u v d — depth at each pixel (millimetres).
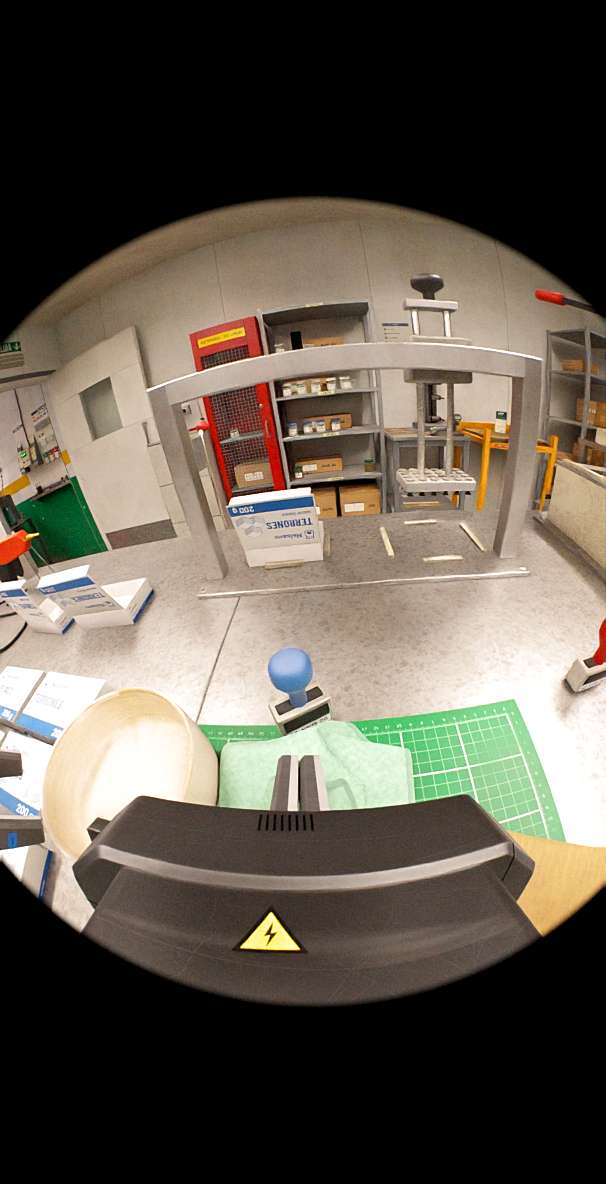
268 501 376
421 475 391
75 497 2591
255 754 200
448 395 321
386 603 368
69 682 276
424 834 52
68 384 1668
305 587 405
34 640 405
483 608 335
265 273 1385
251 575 447
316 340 1619
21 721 229
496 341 1577
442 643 303
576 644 263
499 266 1099
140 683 309
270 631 355
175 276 1323
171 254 1134
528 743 194
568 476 397
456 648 294
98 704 225
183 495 366
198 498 371
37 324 1153
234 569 469
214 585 439
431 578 385
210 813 59
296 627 354
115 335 1472
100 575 562
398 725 234
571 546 407
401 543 468
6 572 511
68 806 168
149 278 1291
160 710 246
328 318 1640
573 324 1244
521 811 154
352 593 393
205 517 392
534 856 122
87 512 2560
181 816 56
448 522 513
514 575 372
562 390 1699
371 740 228
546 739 195
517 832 143
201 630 372
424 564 412
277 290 1489
